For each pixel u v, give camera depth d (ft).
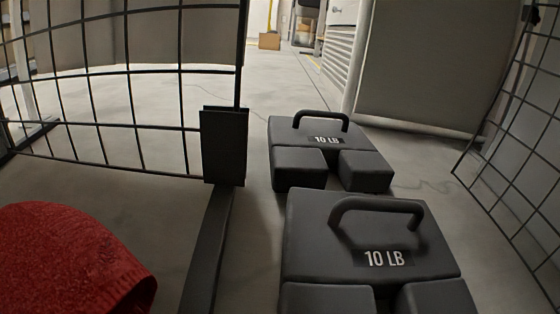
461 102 1.942
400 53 1.729
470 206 1.173
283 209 1.064
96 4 1.121
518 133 1.128
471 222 1.044
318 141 1.335
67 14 1.084
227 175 1.032
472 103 1.941
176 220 0.917
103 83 2.725
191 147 1.443
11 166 0.935
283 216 1.025
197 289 0.609
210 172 1.023
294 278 0.598
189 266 0.676
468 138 2.024
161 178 1.140
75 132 1.440
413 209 0.716
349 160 1.193
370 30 1.642
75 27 1.158
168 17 1.215
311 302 0.532
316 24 12.727
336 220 0.754
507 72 1.068
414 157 1.669
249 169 1.309
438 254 0.673
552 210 0.772
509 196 1.139
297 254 0.668
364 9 1.448
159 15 1.204
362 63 1.680
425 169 1.524
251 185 1.189
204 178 1.040
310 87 3.113
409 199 0.942
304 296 0.546
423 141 1.987
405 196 1.226
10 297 0.235
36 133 1.251
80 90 2.428
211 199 0.970
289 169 1.077
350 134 1.478
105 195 0.953
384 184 1.181
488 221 1.049
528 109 1.043
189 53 1.364
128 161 1.223
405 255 0.674
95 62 1.345
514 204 1.081
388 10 1.542
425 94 1.916
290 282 0.587
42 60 1.229
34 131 1.252
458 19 1.511
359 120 1.929
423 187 1.321
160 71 0.797
